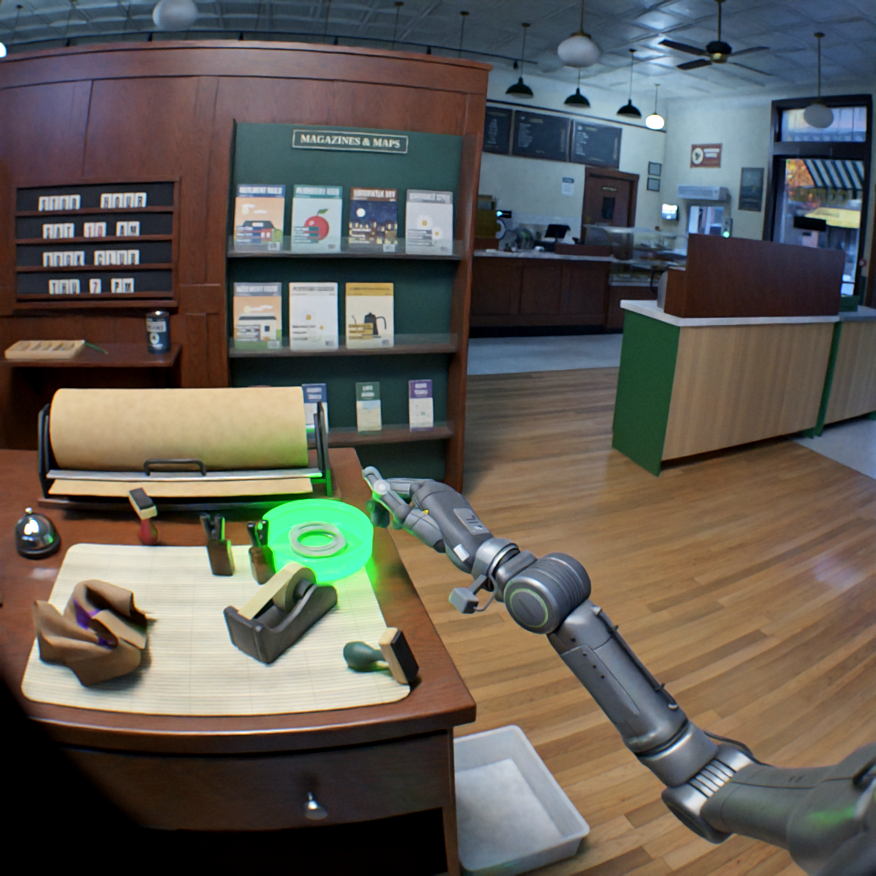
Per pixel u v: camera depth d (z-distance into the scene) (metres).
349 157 2.280
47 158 1.669
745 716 1.404
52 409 0.666
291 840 0.583
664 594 2.095
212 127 2.001
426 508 0.639
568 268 6.597
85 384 1.911
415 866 0.591
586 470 3.239
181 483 0.751
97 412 0.705
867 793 0.200
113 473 0.712
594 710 1.463
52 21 4.276
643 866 0.879
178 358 2.118
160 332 1.898
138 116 1.844
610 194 10.054
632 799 1.109
